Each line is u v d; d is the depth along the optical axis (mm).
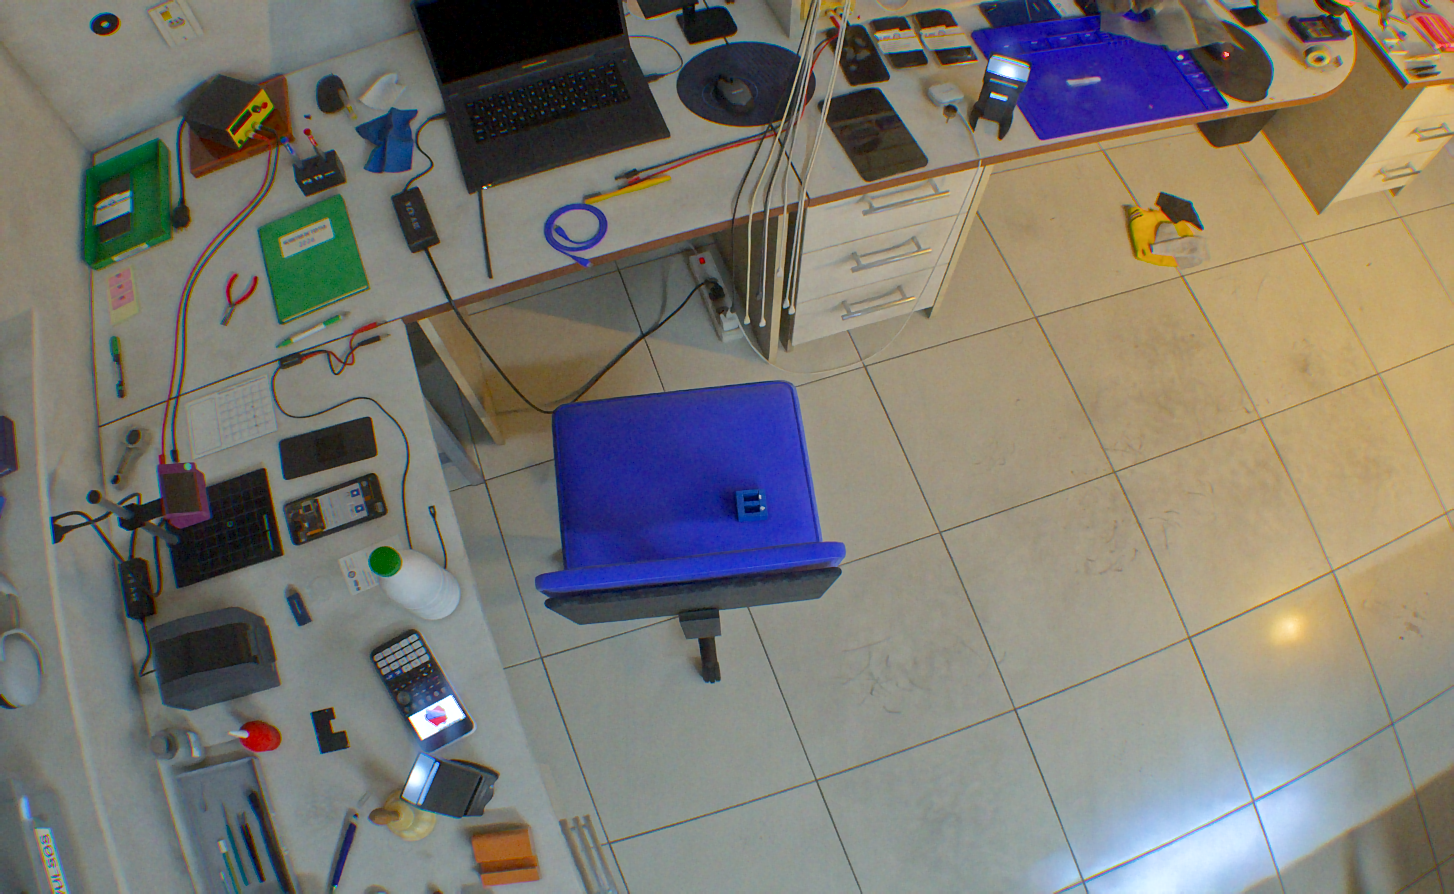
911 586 2262
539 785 1392
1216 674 2183
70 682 908
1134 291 2521
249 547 1496
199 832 1345
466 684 1441
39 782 862
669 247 2553
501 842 1333
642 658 2208
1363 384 2439
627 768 2125
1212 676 2182
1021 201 2610
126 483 1540
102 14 1467
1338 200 2556
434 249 1687
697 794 2107
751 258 2182
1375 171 2423
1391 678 2165
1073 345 2465
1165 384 2431
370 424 1577
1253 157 2689
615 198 1719
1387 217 2634
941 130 1774
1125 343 2469
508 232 1697
